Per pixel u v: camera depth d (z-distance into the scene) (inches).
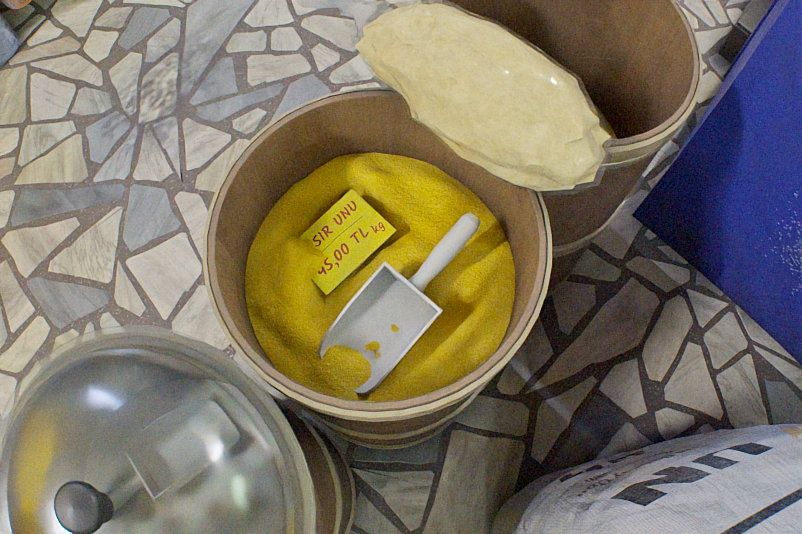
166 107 47.97
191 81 48.71
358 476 39.52
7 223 45.00
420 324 23.60
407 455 39.92
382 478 39.45
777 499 17.42
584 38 31.30
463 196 26.15
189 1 51.51
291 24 50.43
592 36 30.78
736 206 35.33
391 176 26.30
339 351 23.62
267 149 22.67
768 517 16.44
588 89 34.48
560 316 42.75
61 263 43.90
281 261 24.74
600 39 30.58
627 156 22.69
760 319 41.70
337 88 48.35
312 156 25.38
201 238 44.49
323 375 23.68
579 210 27.63
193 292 43.29
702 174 35.73
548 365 41.74
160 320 42.65
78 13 51.64
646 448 31.70
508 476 39.44
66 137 47.35
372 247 24.72
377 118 24.07
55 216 45.14
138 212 45.14
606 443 40.04
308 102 22.65
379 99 22.84
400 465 39.75
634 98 30.83
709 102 48.45
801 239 32.49
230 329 19.99
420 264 24.48
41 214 45.17
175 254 44.12
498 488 39.20
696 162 35.35
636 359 41.77
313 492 19.54
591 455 39.81
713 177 35.12
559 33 31.84
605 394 41.07
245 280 25.07
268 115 47.63
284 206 26.01
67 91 48.77
